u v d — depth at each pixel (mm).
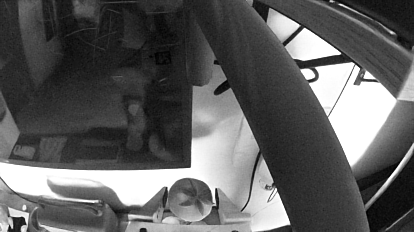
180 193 225
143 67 168
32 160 217
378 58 63
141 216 160
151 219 159
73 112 182
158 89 186
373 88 353
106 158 238
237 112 332
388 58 58
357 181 733
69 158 227
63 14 116
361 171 676
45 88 154
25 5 92
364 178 745
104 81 169
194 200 227
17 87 140
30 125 177
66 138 203
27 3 92
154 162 257
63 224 313
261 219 746
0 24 85
